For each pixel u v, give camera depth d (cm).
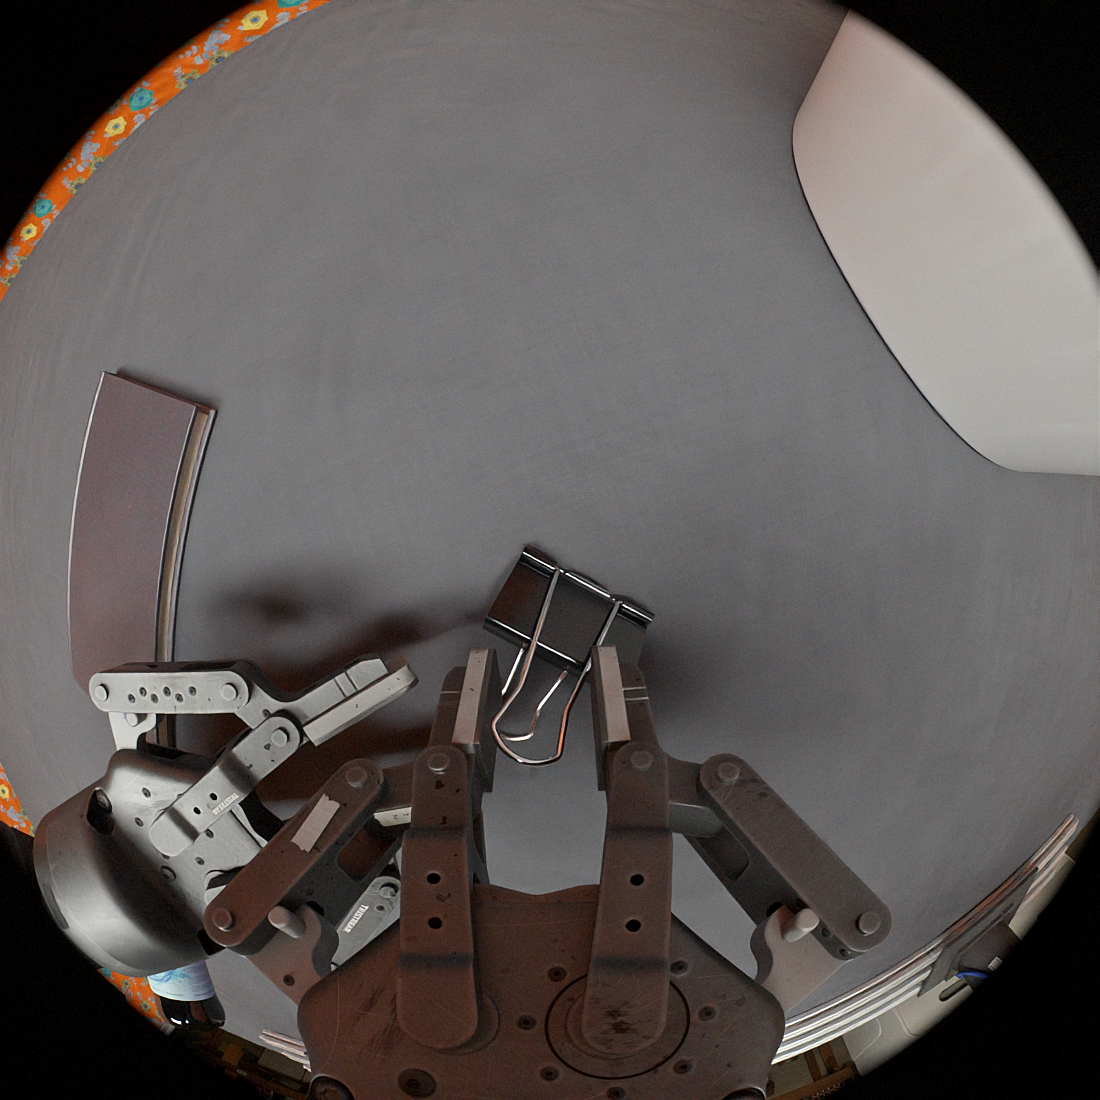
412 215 15.6
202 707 9.8
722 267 15.3
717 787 8.2
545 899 6.5
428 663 17.3
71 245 16.2
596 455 16.3
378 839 9.1
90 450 15.7
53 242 16.2
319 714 11.7
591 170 15.1
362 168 15.4
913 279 10.7
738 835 7.3
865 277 13.3
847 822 17.2
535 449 16.4
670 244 15.3
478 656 12.6
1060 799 16.5
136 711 8.8
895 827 17.2
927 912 17.9
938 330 11.2
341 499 16.9
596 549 16.6
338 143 15.2
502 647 17.1
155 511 15.7
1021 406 9.5
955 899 17.8
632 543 16.5
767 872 6.5
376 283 16.0
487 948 5.5
